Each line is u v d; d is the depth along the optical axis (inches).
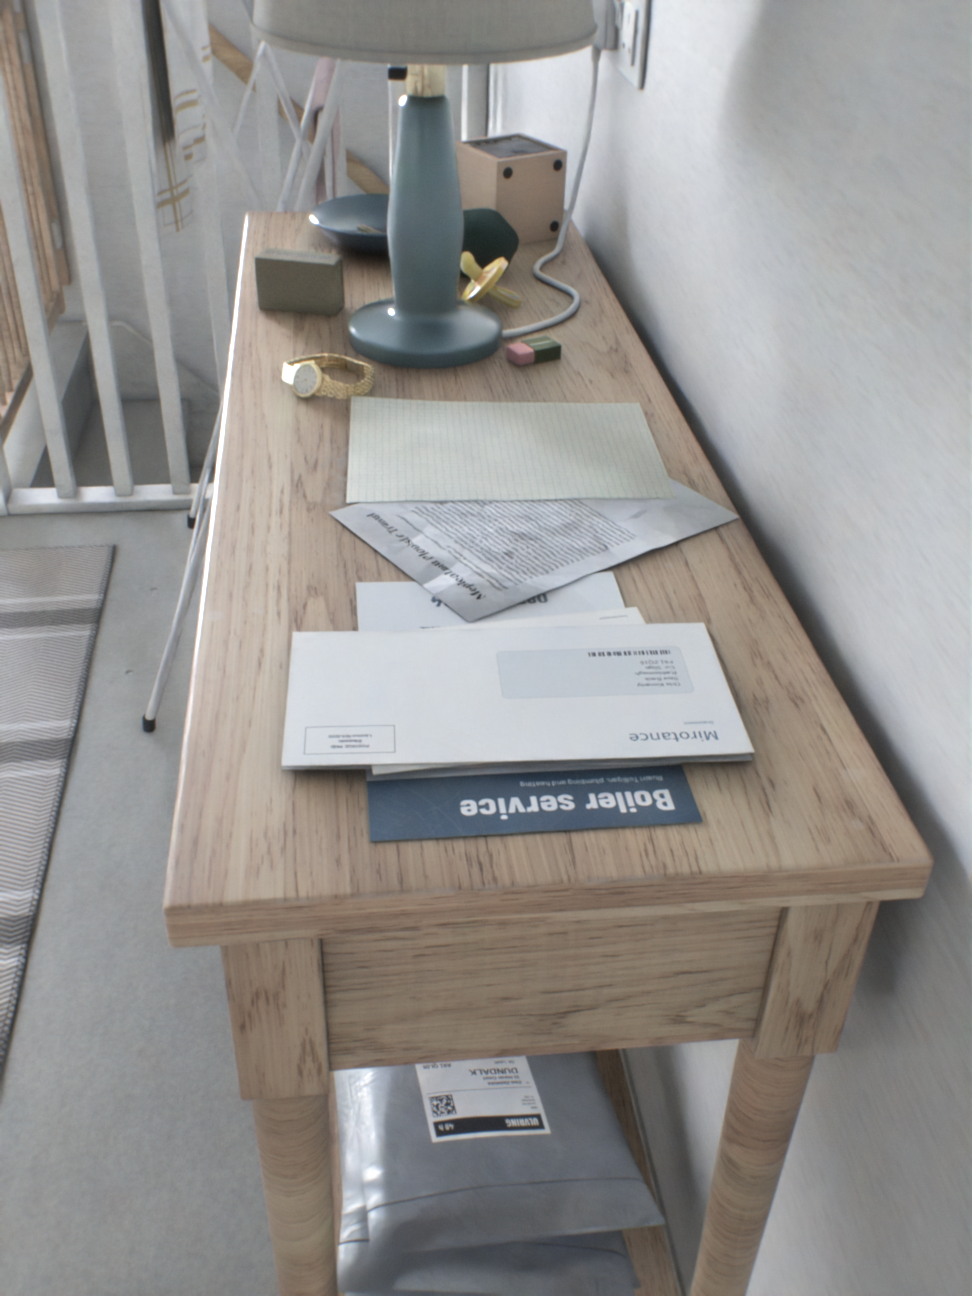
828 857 21.83
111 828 67.27
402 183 37.08
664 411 36.50
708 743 23.80
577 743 23.74
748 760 23.68
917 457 23.48
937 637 23.01
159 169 60.44
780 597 28.55
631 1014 24.82
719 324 35.03
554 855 21.70
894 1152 25.97
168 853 65.85
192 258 123.48
